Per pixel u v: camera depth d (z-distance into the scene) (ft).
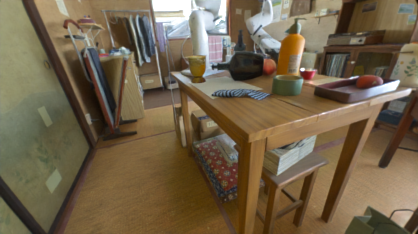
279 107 1.436
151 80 10.400
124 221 2.914
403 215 2.700
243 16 12.359
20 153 2.520
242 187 1.595
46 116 3.298
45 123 3.221
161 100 9.086
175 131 5.785
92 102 5.947
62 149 3.577
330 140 4.683
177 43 11.420
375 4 6.550
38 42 3.615
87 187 3.693
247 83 2.275
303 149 1.991
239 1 11.835
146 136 5.592
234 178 2.966
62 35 4.774
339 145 4.453
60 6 5.109
